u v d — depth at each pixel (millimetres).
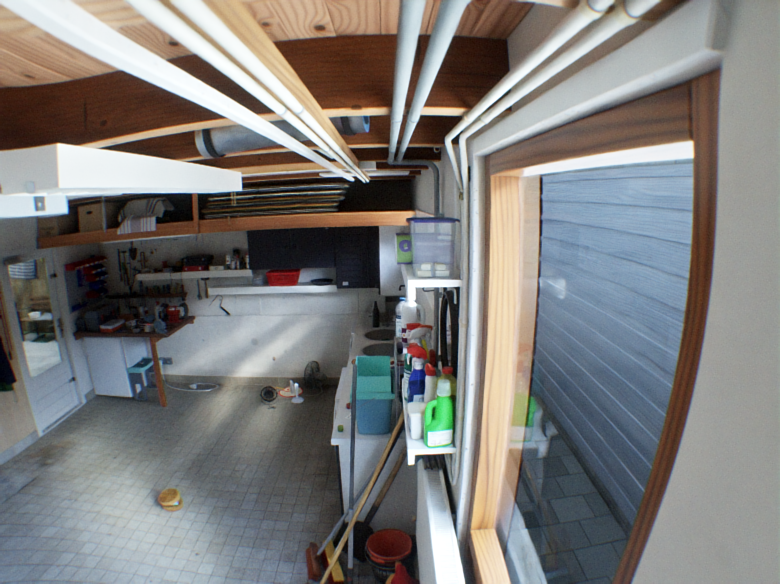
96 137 833
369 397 2332
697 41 255
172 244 4883
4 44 620
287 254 4625
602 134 499
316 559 2392
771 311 224
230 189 2093
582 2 283
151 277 4751
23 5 241
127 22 307
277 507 3018
